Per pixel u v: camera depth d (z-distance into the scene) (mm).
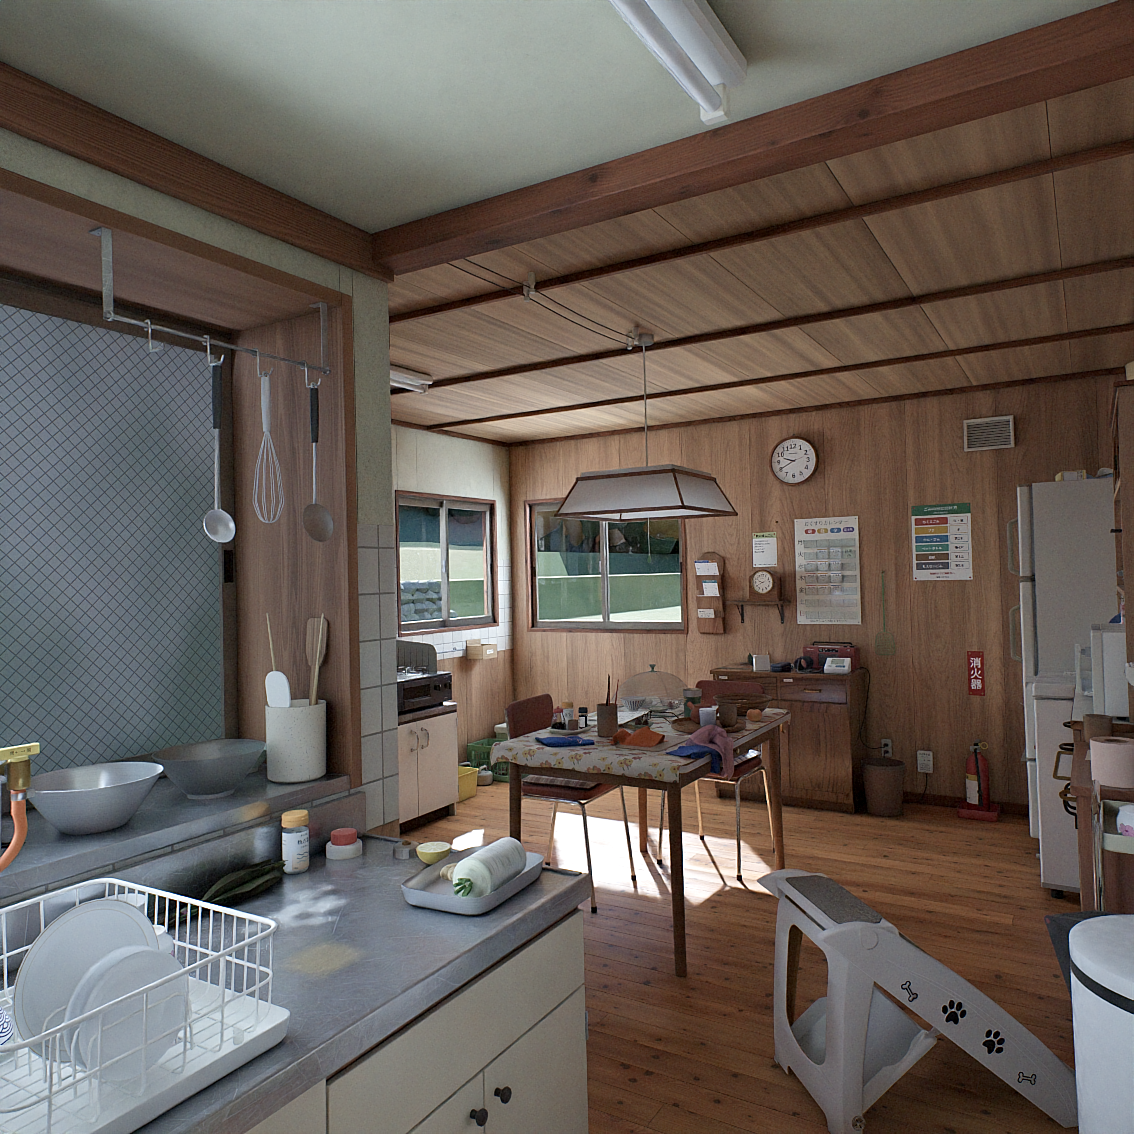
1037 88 1264
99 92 1321
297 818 1578
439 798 4703
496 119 1416
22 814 1229
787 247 2615
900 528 4924
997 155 2074
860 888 3606
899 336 3662
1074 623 3936
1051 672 3819
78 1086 929
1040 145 2033
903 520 4915
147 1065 916
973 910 3360
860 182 2192
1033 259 2787
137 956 922
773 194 2246
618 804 4985
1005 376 4505
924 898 3487
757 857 4017
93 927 979
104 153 1364
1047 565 3990
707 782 5453
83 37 1191
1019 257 2765
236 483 1973
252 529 1945
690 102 1381
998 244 2647
